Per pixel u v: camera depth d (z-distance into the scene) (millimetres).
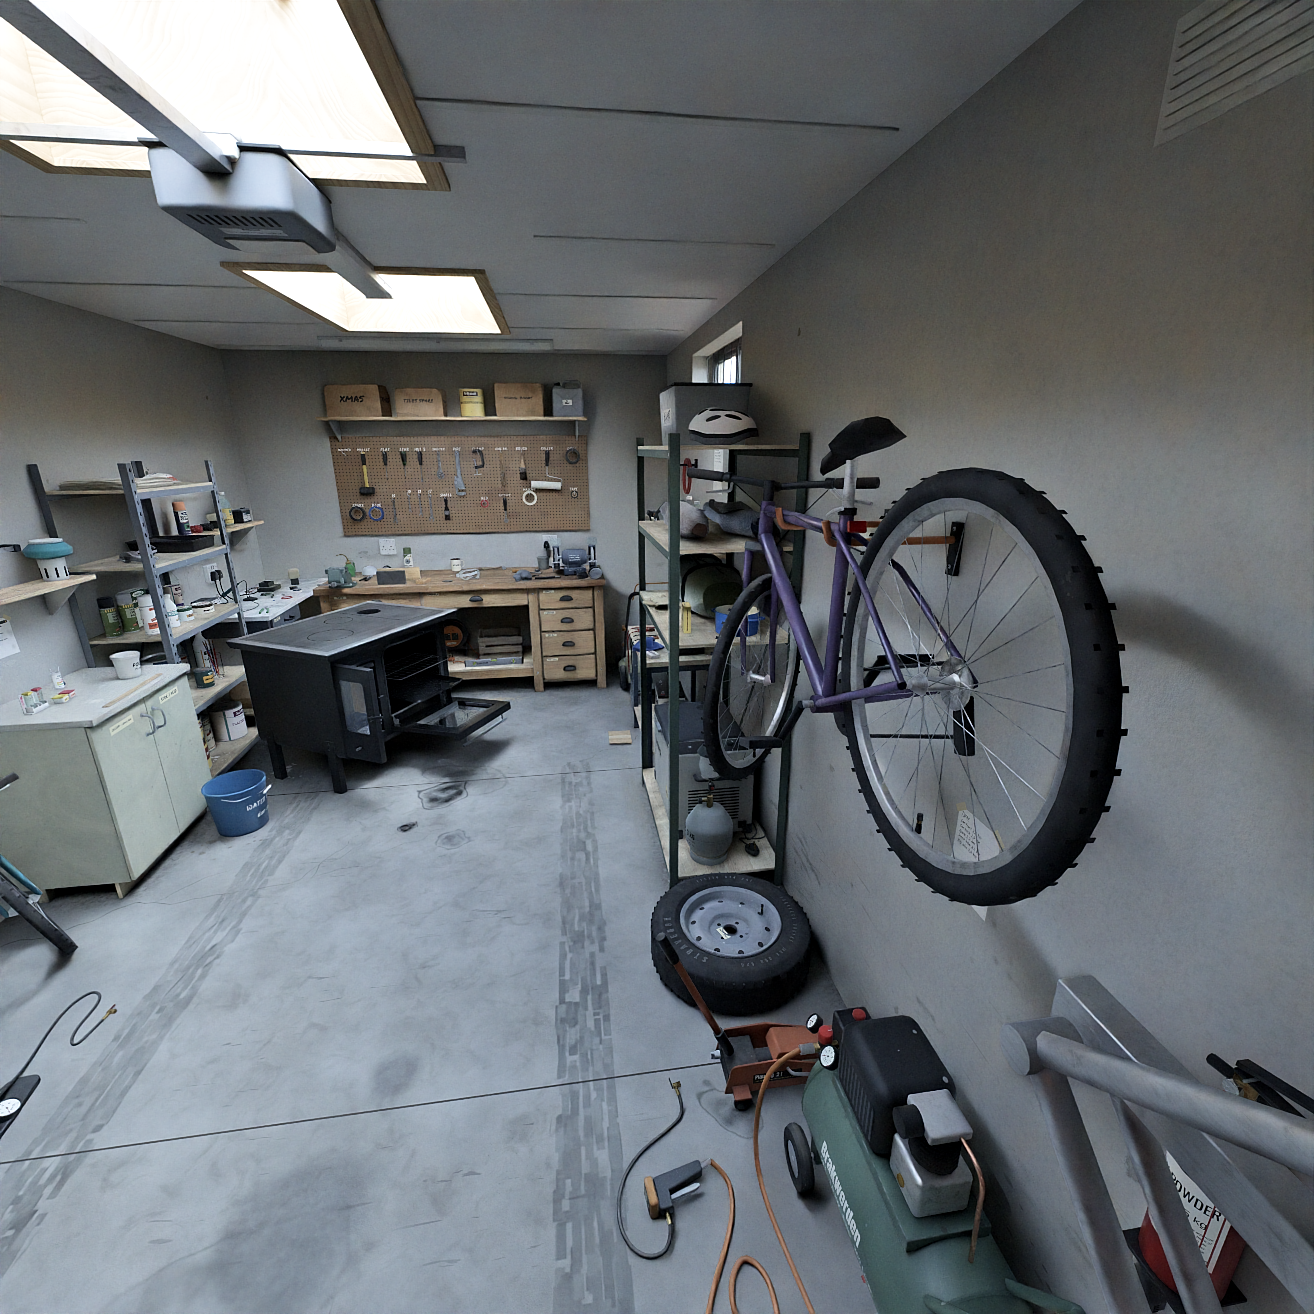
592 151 1590
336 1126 1857
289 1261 1549
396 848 3146
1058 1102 592
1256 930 864
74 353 3249
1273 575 821
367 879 2921
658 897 2791
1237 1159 502
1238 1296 897
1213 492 891
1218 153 861
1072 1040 588
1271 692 830
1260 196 813
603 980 2359
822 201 1926
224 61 1589
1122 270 1014
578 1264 1539
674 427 2710
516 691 5164
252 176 1499
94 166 1613
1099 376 1067
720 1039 1910
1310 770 791
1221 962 913
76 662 3157
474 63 1223
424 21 1102
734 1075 1891
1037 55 1164
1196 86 877
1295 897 814
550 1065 2036
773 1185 1701
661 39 1155
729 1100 1923
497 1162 1760
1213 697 905
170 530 3969
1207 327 887
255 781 3414
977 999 1488
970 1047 1525
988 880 907
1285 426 798
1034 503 818
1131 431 1013
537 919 2666
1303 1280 453
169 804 3053
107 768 2660
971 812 1474
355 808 3499
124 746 2768
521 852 3108
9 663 2779
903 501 1111
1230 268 853
